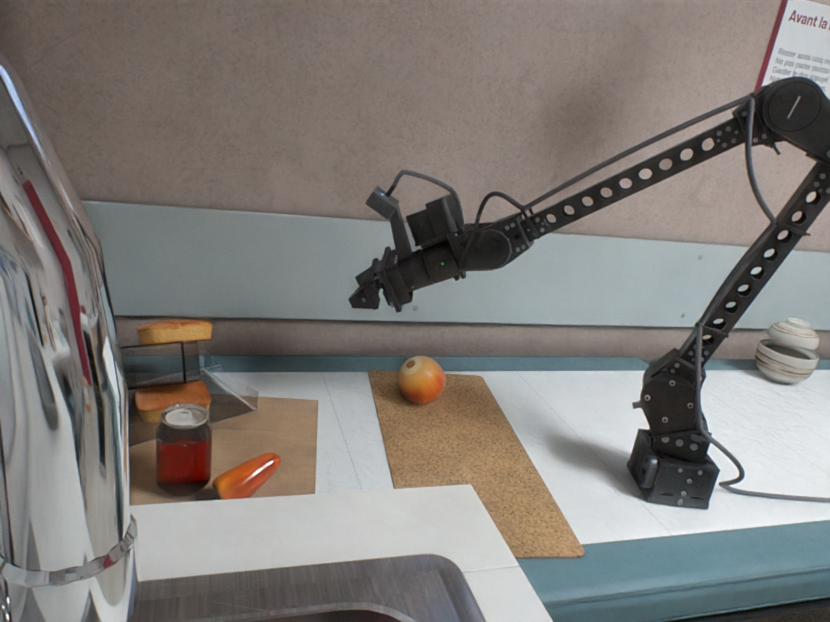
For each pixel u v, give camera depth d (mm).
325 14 1057
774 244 811
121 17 980
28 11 945
